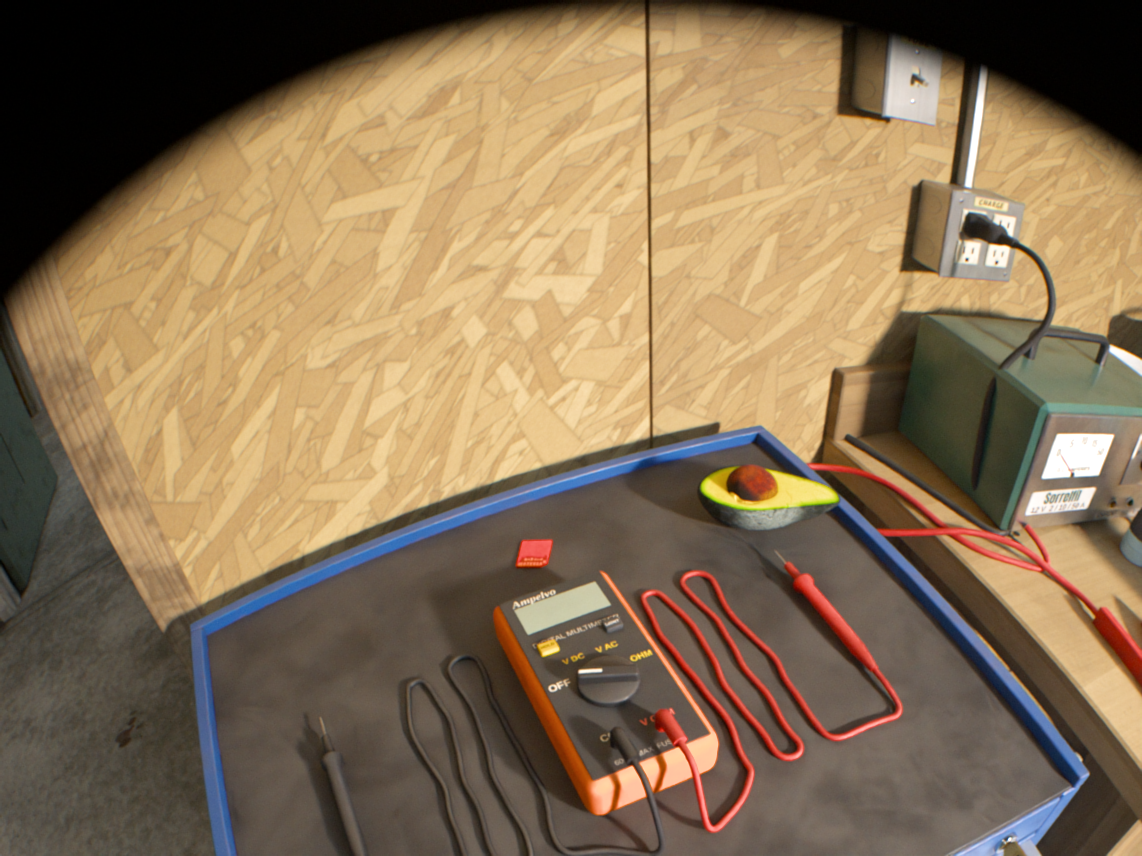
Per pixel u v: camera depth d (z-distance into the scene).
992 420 0.600
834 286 0.583
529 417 0.601
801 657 0.524
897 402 0.726
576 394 0.600
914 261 0.575
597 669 0.458
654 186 0.437
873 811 0.466
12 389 1.827
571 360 0.567
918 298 0.621
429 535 0.593
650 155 0.409
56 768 1.602
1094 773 0.671
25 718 1.695
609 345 0.568
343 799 0.459
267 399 0.465
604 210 0.445
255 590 0.609
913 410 0.705
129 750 1.615
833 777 0.478
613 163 0.406
